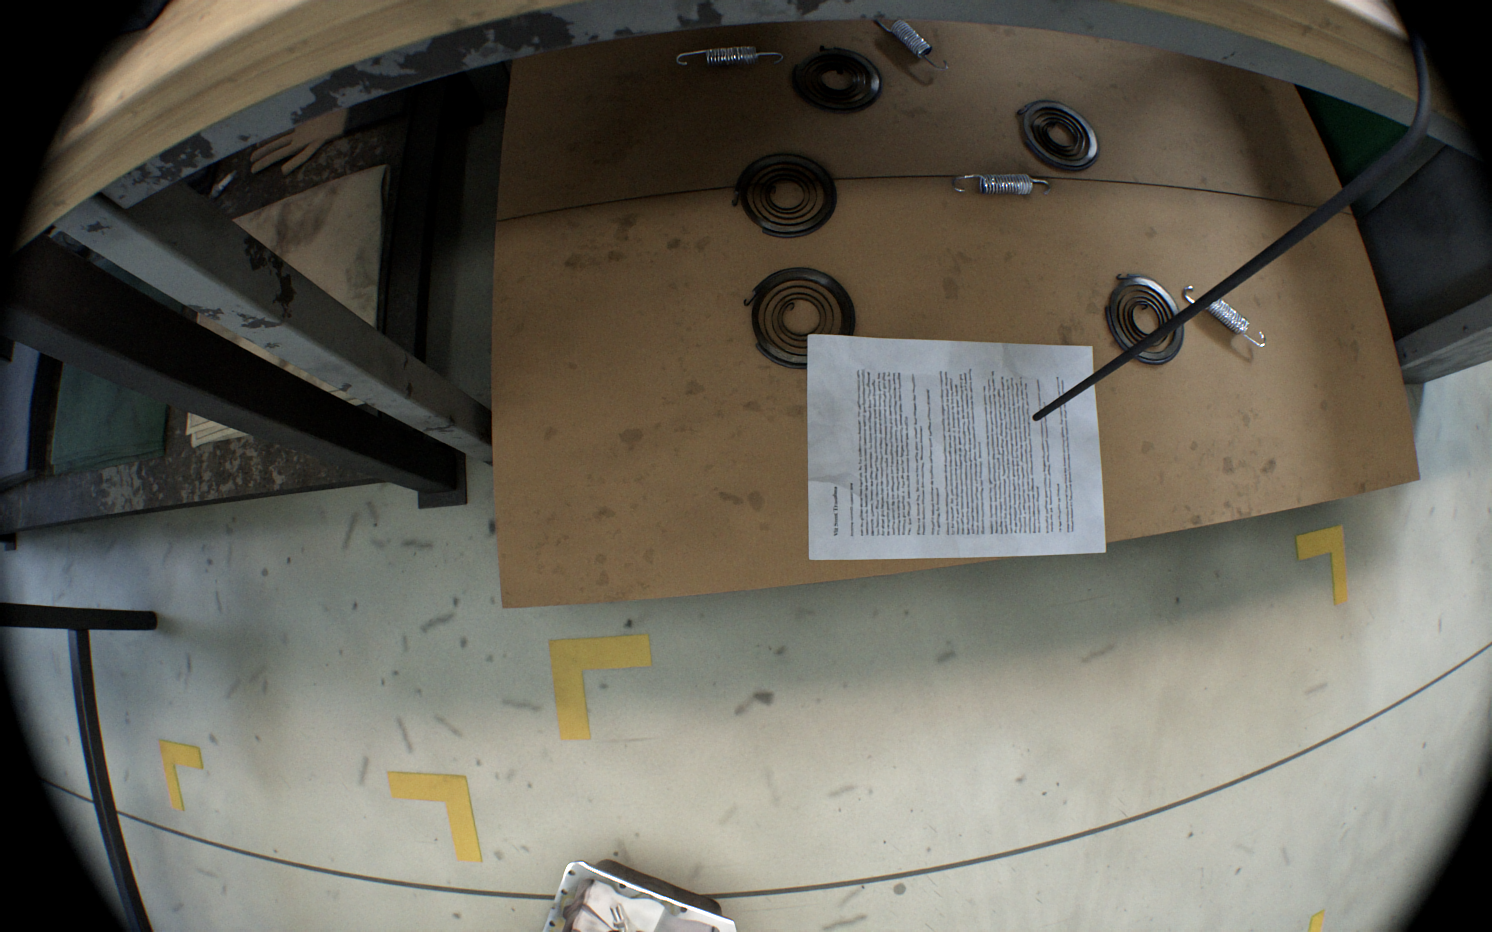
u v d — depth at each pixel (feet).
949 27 2.484
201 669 2.787
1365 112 2.302
